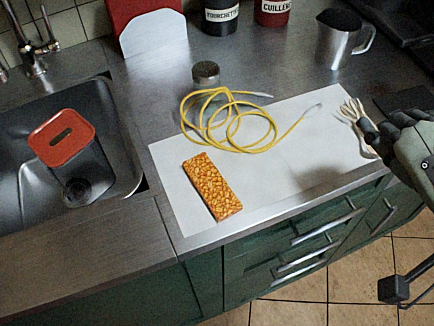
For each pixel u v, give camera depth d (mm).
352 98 665
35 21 678
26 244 506
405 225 1472
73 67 728
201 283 748
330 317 1270
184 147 603
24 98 679
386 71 712
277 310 1293
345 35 626
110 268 488
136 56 740
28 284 471
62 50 765
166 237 515
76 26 734
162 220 531
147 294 691
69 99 716
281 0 724
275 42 760
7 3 565
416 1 892
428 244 1417
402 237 1444
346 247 1143
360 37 777
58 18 698
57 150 598
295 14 825
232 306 1149
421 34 748
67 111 648
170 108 653
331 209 700
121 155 797
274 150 597
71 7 692
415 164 337
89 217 531
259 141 602
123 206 541
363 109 649
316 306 1296
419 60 725
